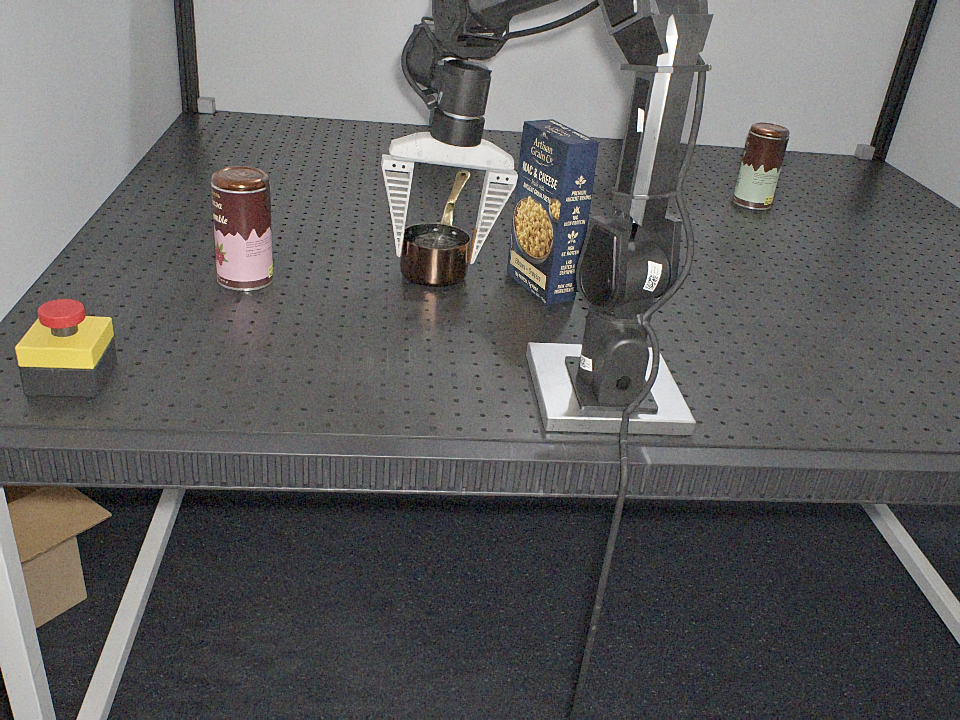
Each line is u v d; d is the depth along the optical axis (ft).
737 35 5.784
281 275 3.646
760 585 6.174
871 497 2.883
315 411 2.790
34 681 3.189
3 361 2.876
